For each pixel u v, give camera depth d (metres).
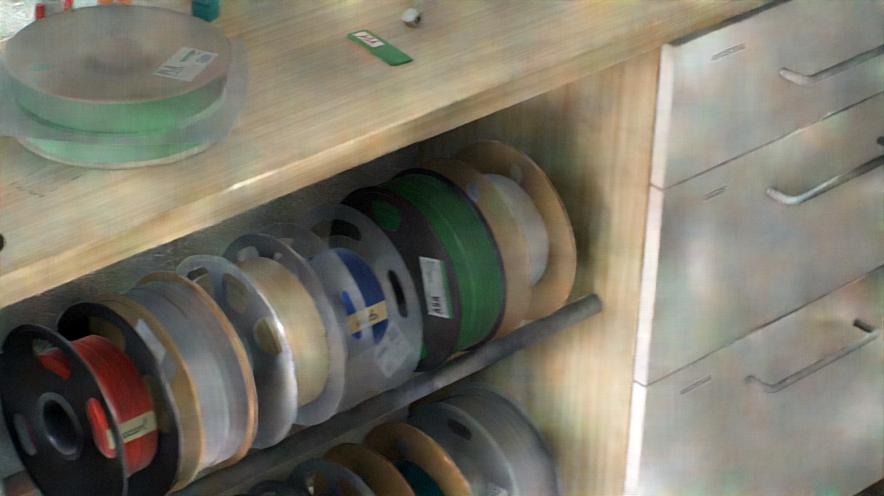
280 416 2.541
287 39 2.541
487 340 2.721
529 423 2.886
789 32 2.777
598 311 2.853
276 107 2.415
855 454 3.226
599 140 2.772
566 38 2.568
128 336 2.426
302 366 2.535
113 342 2.500
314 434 2.602
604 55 2.572
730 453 3.021
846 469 3.224
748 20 2.717
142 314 2.445
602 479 2.948
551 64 2.520
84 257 2.188
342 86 2.458
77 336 2.494
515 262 2.704
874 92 2.939
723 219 2.826
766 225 2.890
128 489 2.516
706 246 2.824
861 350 3.138
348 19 2.586
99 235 2.197
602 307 2.854
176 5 2.599
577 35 2.575
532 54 2.534
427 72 2.491
